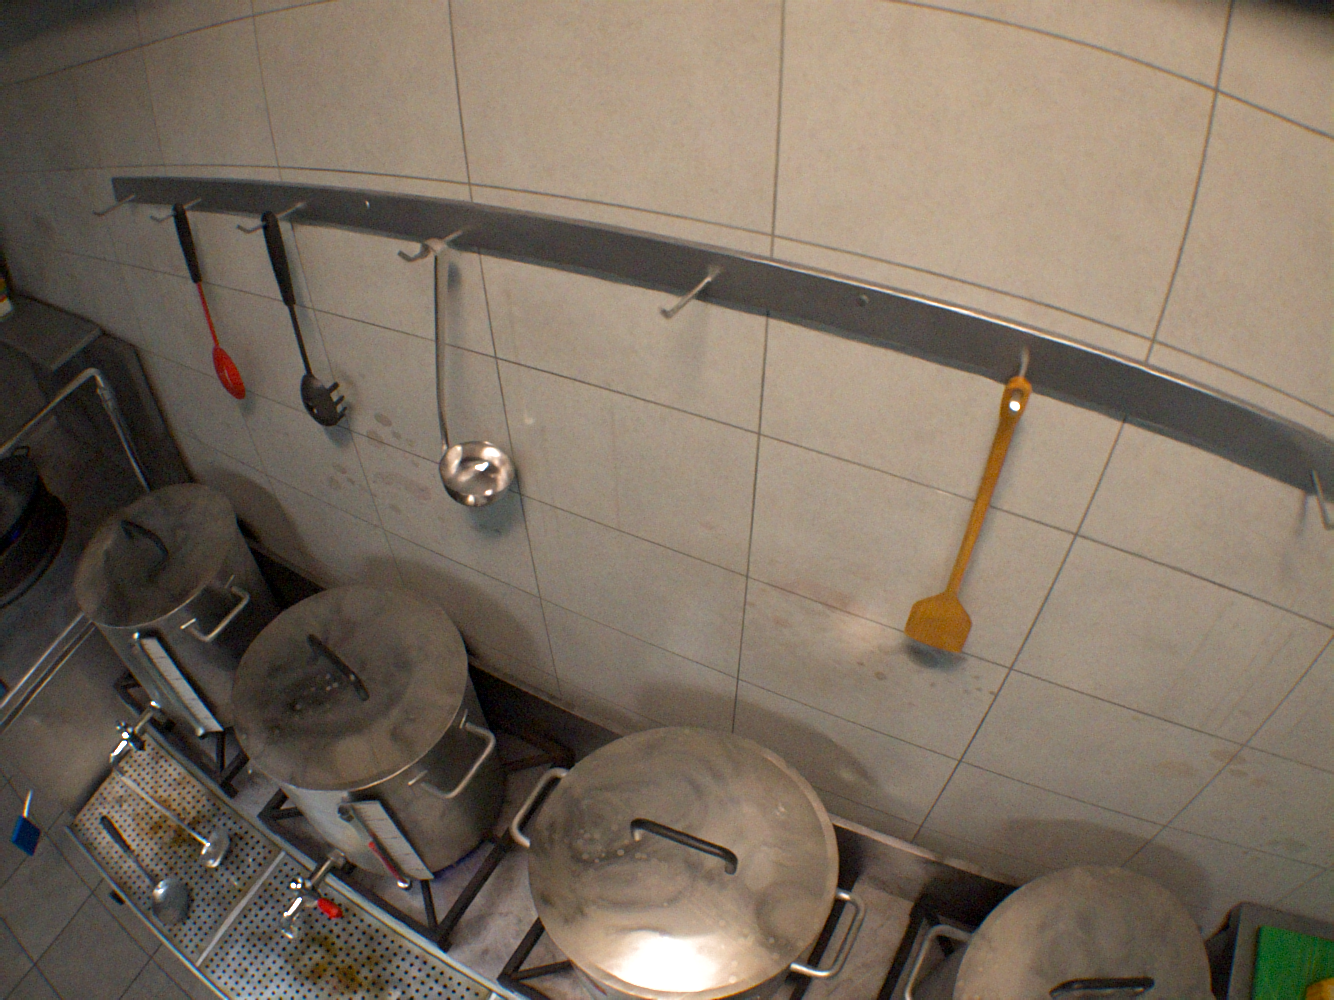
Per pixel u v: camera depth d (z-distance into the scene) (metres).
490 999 1.153
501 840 1.163
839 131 0.522
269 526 1.462
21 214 1.283
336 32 0.646
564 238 0.682
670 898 0.785
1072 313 0.523
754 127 0.550
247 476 1.369
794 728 1.028
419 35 0.615
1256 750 0.667
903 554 0.748
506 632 1.233
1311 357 0.432
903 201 0.535
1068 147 0.449
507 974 1.001
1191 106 0.382
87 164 1.012
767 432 0.733
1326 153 0.342
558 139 0.631
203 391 1.253
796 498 0.768
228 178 0.857
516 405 0.875
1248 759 0.680
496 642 1.273
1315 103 0.328
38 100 0.973
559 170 0.652
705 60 0.530
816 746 1.032
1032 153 0.465
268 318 1.007
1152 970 0.658
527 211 0.691
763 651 0.950
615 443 0.839
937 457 0.661
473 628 1.282
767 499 0.787
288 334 1.006
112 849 1.264
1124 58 0.388
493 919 1.117
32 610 1.325
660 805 0.868
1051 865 0.971
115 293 1.222
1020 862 0.999
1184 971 0.651
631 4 0.522
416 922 1.053
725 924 0.762
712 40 0.517
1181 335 0.486
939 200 0.521
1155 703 0.704
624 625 1.056
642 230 0.655
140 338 1.270
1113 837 0.869
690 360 0.722
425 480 1.064
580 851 0.829
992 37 0.426
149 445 1.450
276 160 0.800
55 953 1.406
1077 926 0.721
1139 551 0.614
